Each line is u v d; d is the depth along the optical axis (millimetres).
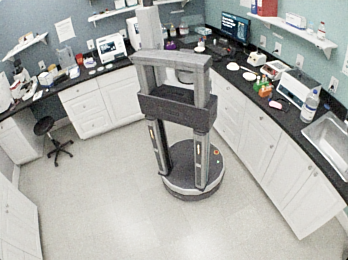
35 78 2081
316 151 956
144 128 2591
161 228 1617
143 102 1227
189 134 2431
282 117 1201
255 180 1858
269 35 1657
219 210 1686
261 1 1261
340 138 1058
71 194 1927
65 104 2022
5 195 1156
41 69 2078
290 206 1286
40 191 1952
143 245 1501
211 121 1107
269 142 1400
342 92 1074
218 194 1811
